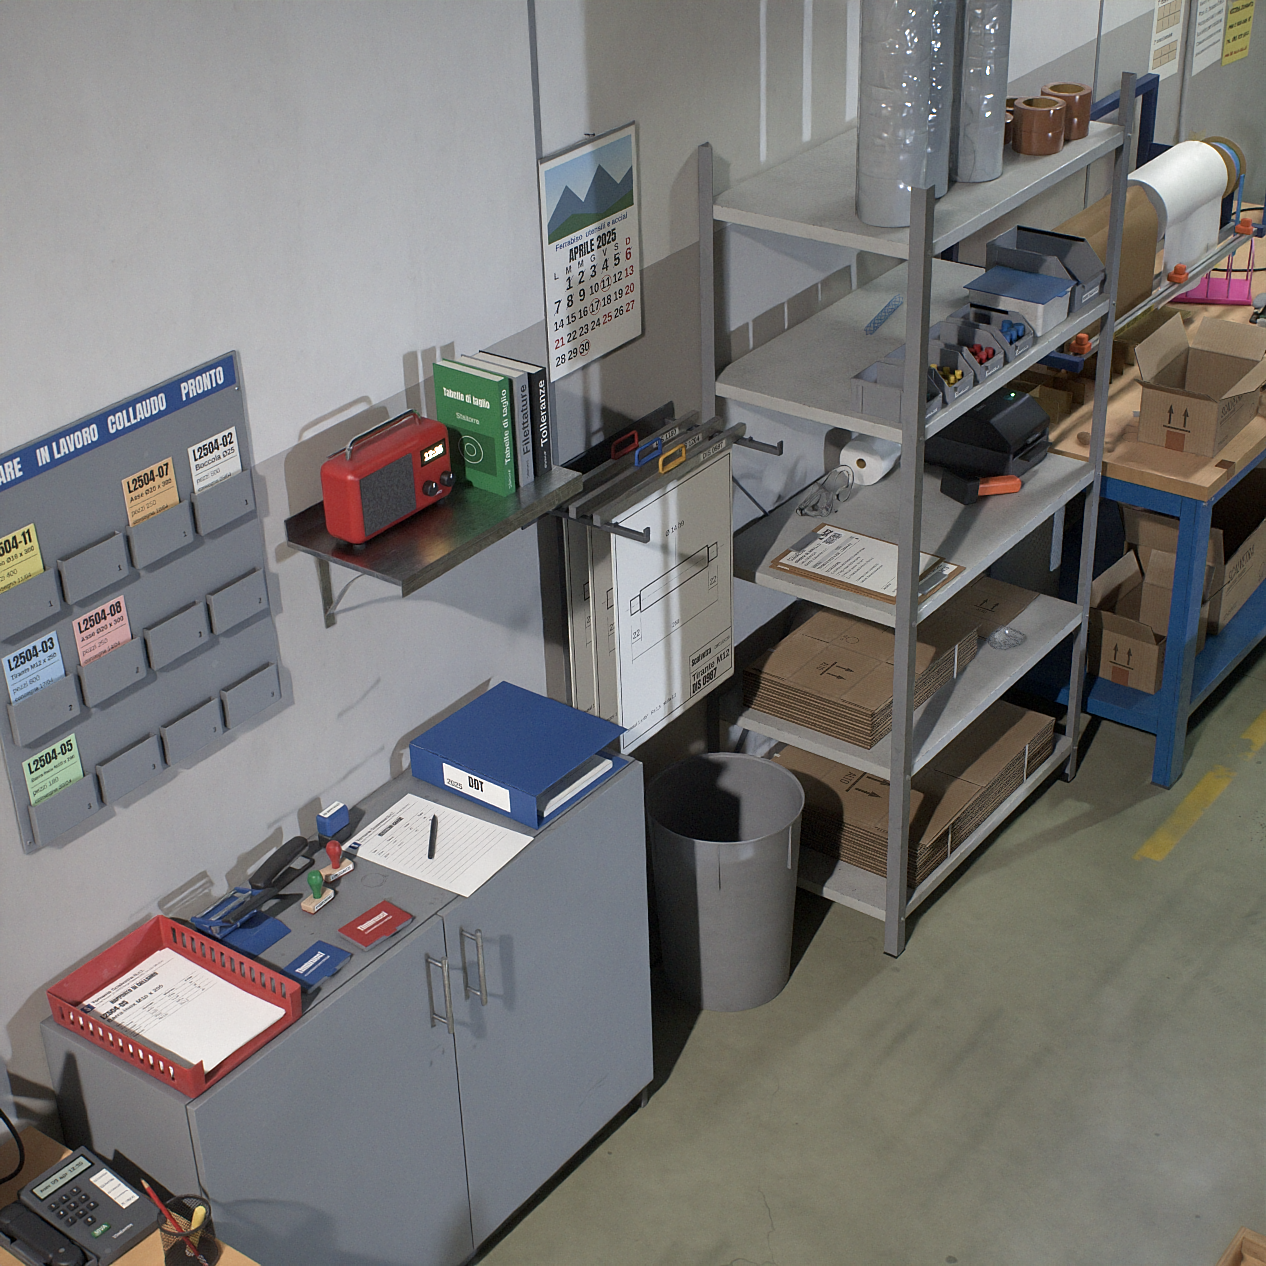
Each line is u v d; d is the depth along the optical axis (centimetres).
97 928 363.9
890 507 509.4
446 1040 392.1
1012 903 525.0
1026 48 550.3
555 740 414.4
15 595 325.9
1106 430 547.6
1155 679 566.1
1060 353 529.5
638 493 425.0
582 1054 434.0
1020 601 547.8
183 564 355.2
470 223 391.4
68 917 357.6
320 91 351.5
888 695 490.6
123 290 329.4
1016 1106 463.2
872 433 447.2
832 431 523.9
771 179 460.0
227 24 331.6
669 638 451.4
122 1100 352.1
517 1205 429.8
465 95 380.6
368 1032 371.5
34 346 318.6
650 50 421.0
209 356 347.8
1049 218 589.8
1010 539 494.6
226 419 353.9
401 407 390.1
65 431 326.9
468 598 422.7
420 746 414.1
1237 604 603.3
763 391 461.8
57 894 354.1
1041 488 515.6
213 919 372.4
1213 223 592.0
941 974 502.3
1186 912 519.9
